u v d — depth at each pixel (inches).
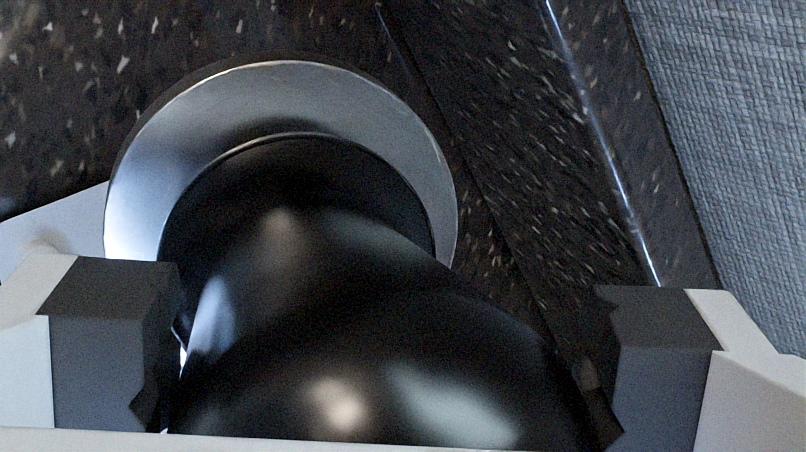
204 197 5.70
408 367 3.35
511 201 9.98
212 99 6.23
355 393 3.30
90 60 7.80
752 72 7.43
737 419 3.54
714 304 4.00
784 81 7.25
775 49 7.10
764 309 9.47
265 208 5.39
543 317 11.46
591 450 3.71
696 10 7.43
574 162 8.56
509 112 8.80
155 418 3.88
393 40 9.41
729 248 9.21
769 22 6.97
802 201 8.00
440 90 9.49
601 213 8.81
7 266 7.75
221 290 4.46
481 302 3.69
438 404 3.32
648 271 8.94
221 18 8.34
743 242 8.99
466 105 9.31
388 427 3.27
